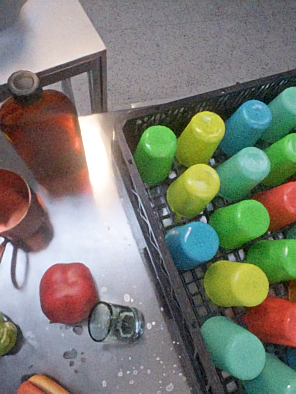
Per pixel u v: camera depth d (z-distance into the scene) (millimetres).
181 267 442
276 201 428
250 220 396
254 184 437
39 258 439
